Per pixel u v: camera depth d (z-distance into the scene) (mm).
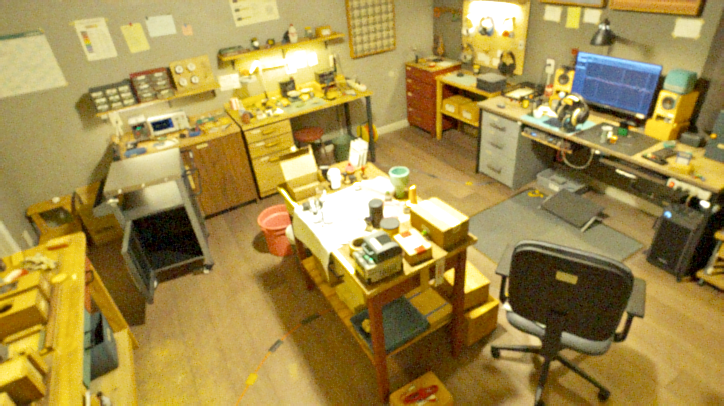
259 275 3078
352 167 2490
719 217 2641
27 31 3000
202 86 3622
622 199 3471
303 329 2609
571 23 3345
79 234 2171
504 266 2001
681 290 2609
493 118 3635
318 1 4008
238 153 3611
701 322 2394
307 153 2418
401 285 1810
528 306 1762
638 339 2336
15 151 3265
